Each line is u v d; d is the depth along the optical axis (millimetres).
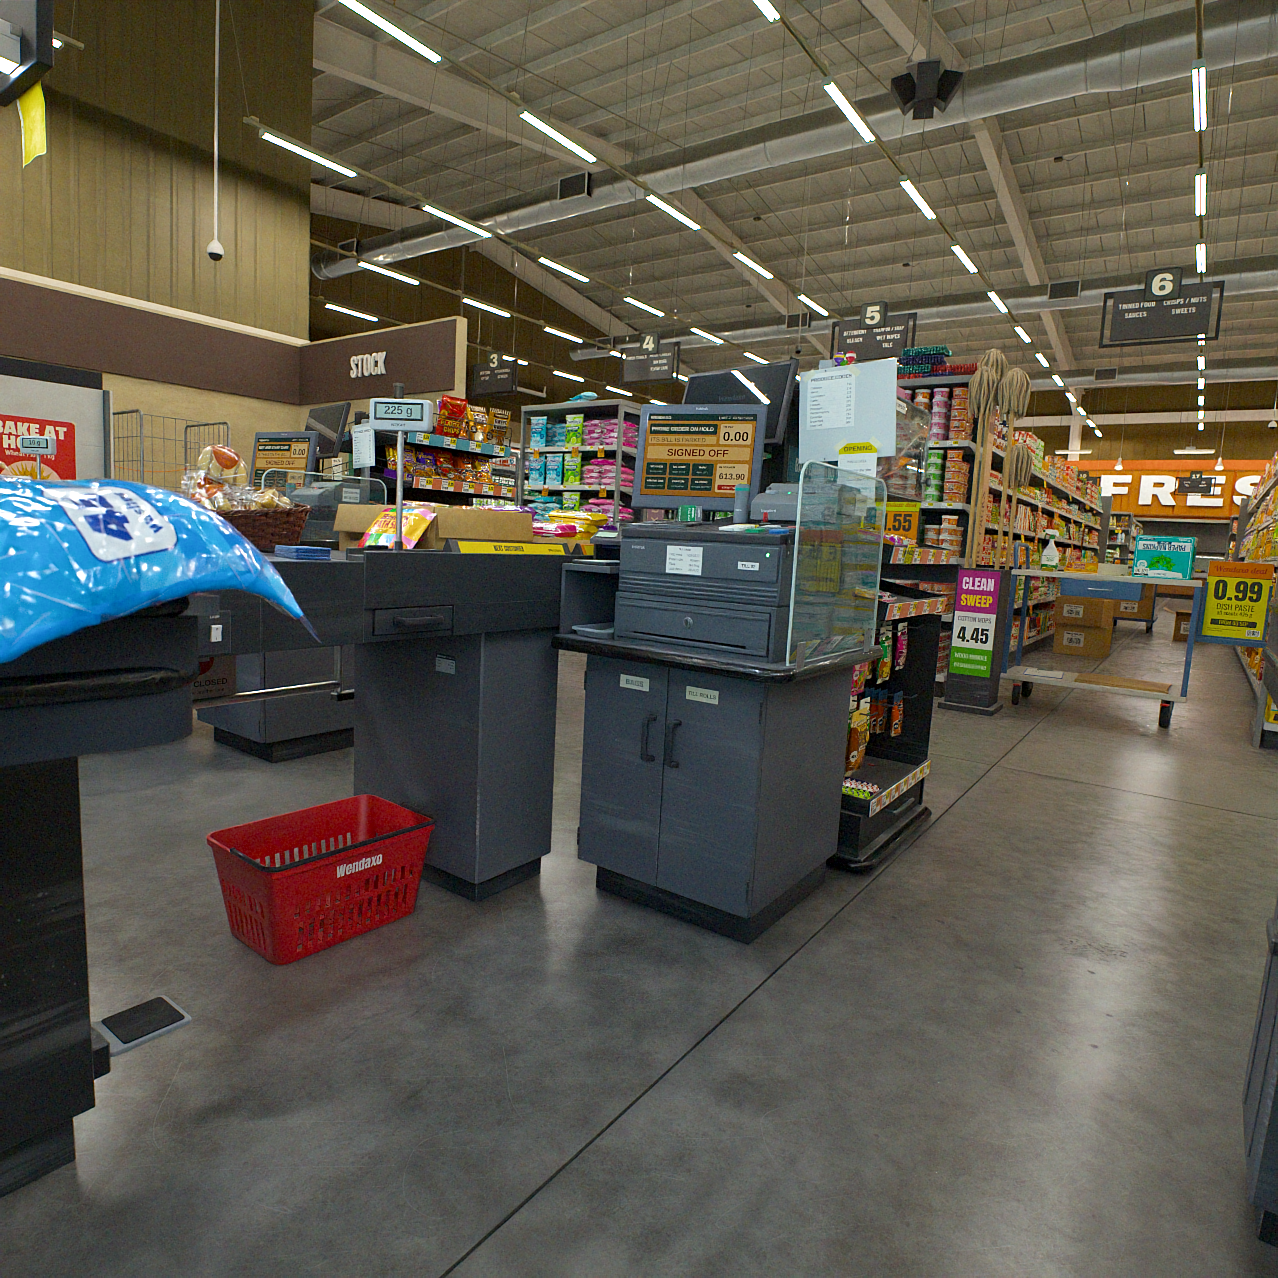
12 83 2647
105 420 5927
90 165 8133
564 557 2008
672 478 2165
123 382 8592
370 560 1543
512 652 1966
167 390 8970
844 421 2116
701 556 1786
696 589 1803
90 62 8009
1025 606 5331
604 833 2008
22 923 1008
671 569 1835
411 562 1624
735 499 2000
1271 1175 1049
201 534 749
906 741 2820
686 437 2160
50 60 2533
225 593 1319
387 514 1839
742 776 1763
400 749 2091
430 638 1990
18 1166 1056
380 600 1573
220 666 1900
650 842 1925
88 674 740
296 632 1432
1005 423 6226
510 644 1957
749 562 1717
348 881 1736
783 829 1889
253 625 1365
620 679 1944
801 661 1702
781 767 1837
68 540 635
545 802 2134
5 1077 1008
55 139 7856
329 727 3194
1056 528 8889
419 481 3367
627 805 1959
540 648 2048
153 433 8903
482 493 3669
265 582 805
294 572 1416
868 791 2376
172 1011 1236
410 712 2056
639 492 2192
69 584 620
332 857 1679
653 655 1812
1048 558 5114
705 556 1781
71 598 618
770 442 2164
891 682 2838
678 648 1837
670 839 1890
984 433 4761
